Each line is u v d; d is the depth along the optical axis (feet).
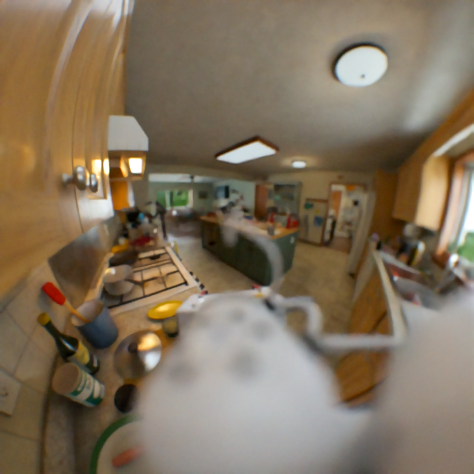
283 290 6.113
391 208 4.080
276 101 2.773
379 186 4.378
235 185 20.847
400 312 1.057
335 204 15.139
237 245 7.451
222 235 8.434
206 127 4.612
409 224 2.666
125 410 0.421
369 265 3.673
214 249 10.442
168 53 1.141
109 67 0.405
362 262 5.457
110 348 0.946
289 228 6.698
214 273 7.760
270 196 25.304
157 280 2.388
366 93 1.332
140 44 0.770
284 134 4.876
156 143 5.614
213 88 2.379
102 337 0.905
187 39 0.912
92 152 0.563
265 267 5.993
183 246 12.019
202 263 8.944
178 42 0.942
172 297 1.977
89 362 0.606
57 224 0.258
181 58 1.327
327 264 8.351
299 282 6.644
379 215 4.693
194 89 2.359
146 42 0.771
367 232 5.462
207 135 5.391
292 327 4.002
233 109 3.386
